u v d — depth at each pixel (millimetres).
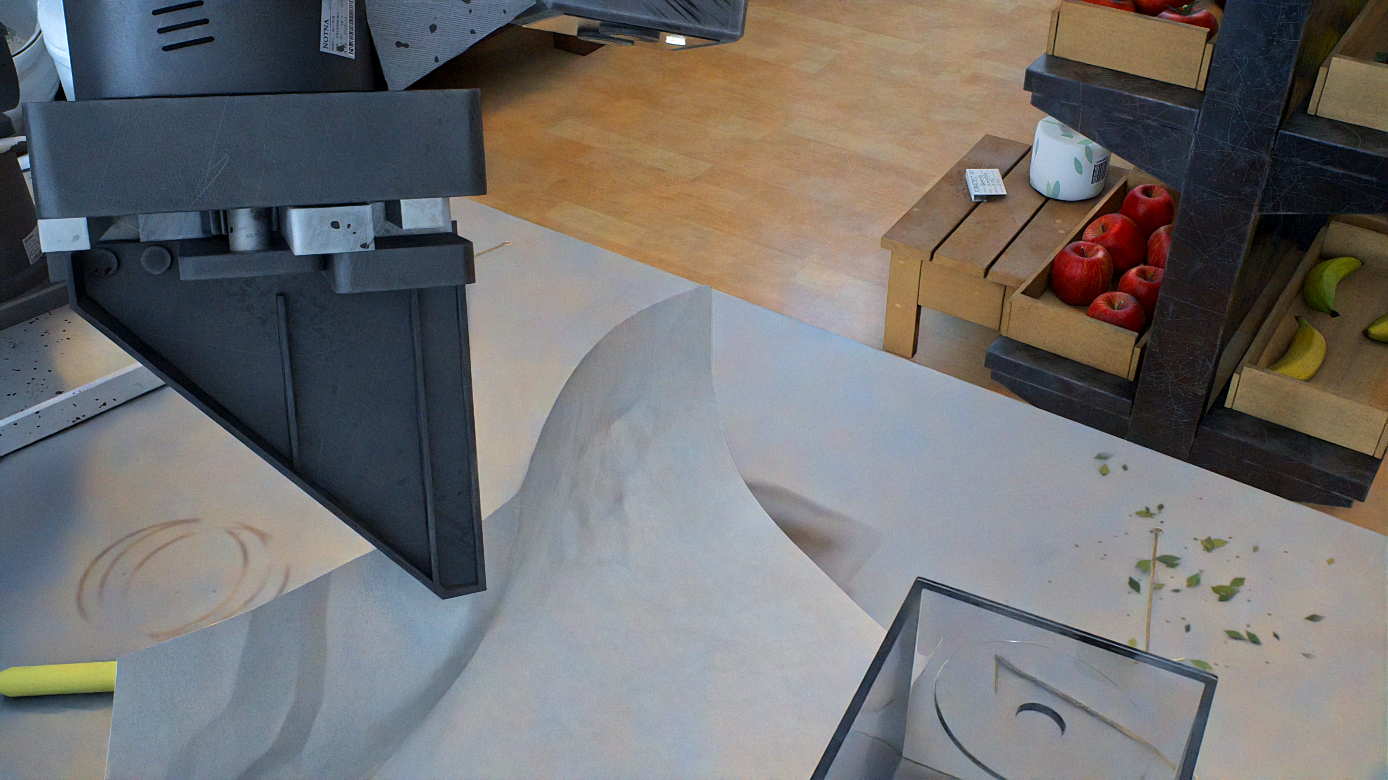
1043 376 1629
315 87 245
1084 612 443
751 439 517
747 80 2865
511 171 2566
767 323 578
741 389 542
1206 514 479
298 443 276
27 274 561
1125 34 1397
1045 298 1734
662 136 2668
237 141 218
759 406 533
